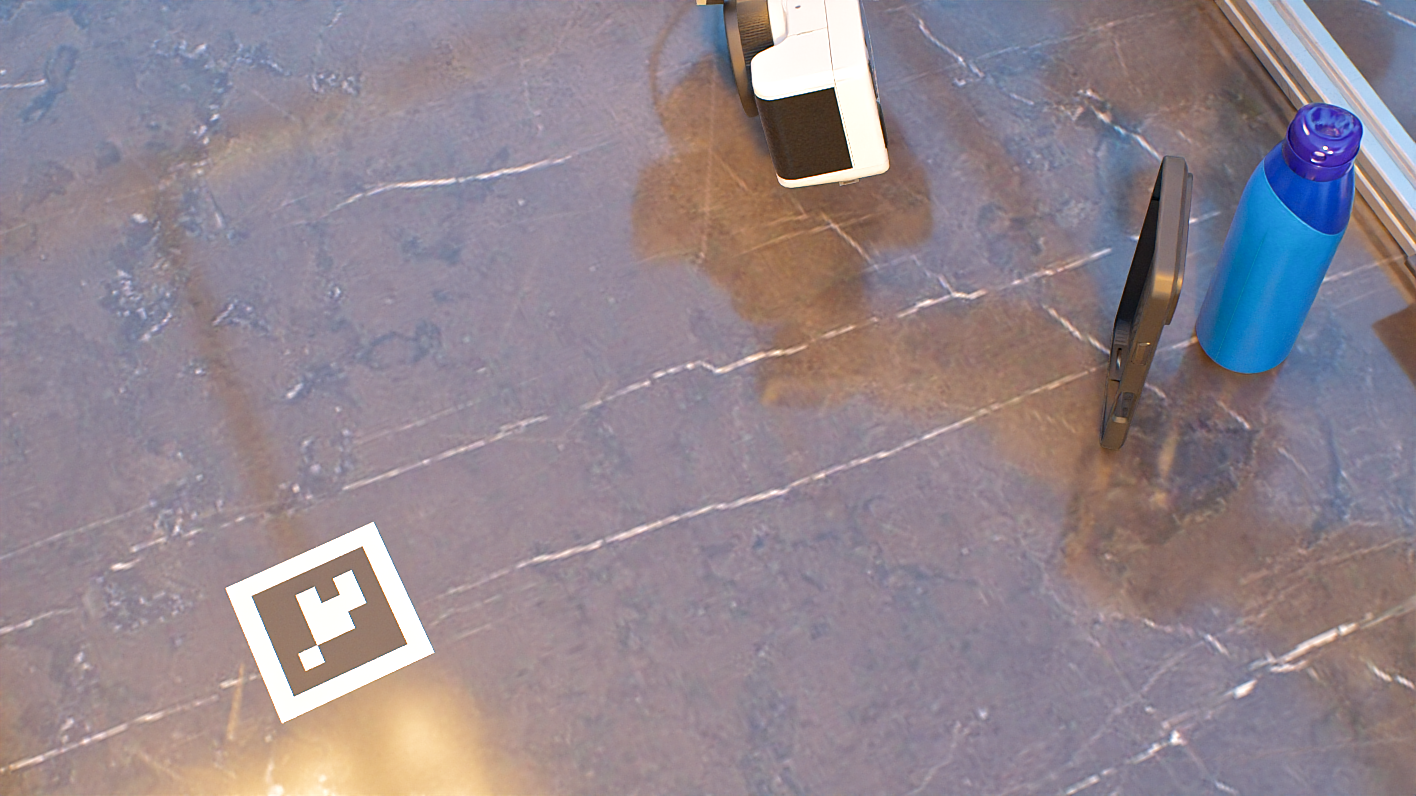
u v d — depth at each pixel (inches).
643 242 44.65
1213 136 45.66
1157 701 39.07
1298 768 38.33
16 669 40.03
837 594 40.35
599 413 42.54
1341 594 40.06
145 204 45.52
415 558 41.00
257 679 39.79
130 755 39.08
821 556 40.78
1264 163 37.90
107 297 44.31
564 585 40.61
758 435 42.18
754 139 45.96
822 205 45.01
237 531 41.40
